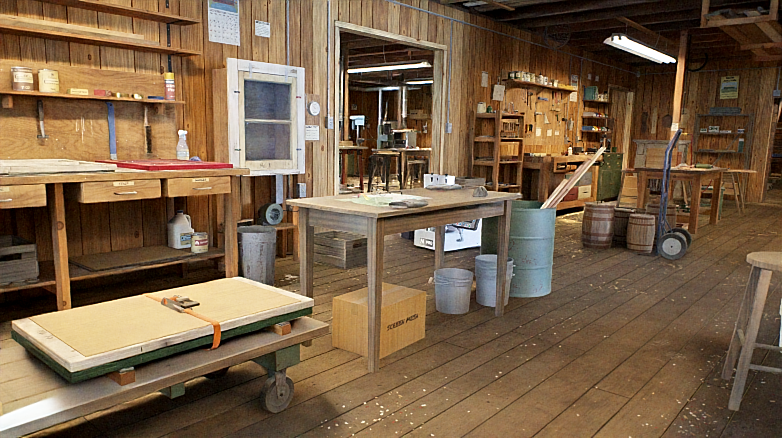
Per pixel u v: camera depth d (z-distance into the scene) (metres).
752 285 2.487
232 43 4.545
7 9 3.381
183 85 4.276
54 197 2.919
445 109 6.832
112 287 3.941
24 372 1.767
